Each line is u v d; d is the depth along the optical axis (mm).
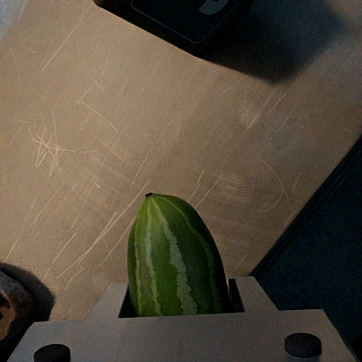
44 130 303
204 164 268
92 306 302
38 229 312
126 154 285
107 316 143
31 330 103
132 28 276
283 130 251
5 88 311
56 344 93
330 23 239
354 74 237
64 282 308
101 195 293
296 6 244
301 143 249
